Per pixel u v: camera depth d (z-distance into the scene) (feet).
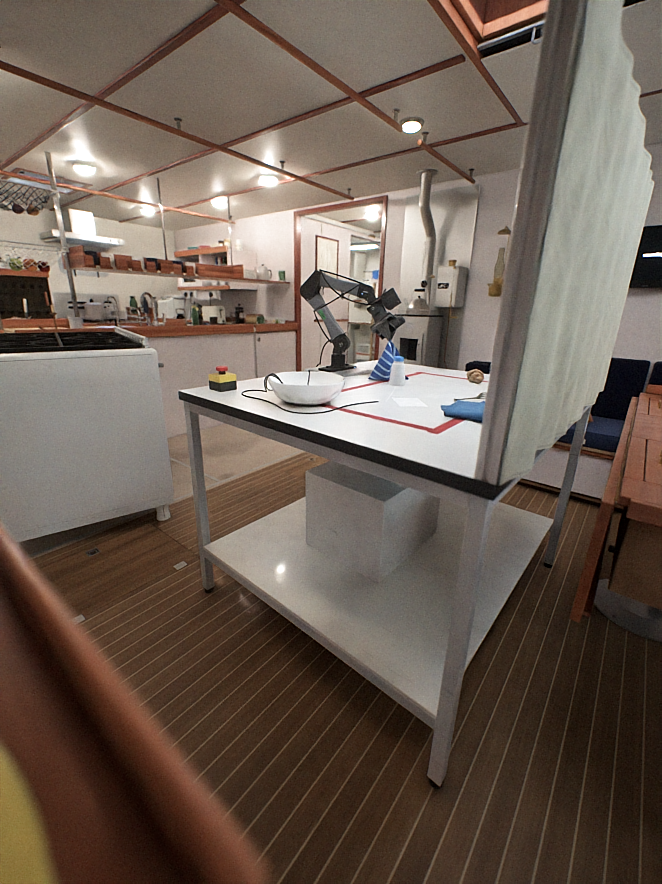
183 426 11.278
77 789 0.605
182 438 10.993
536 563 5.909
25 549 5.959
